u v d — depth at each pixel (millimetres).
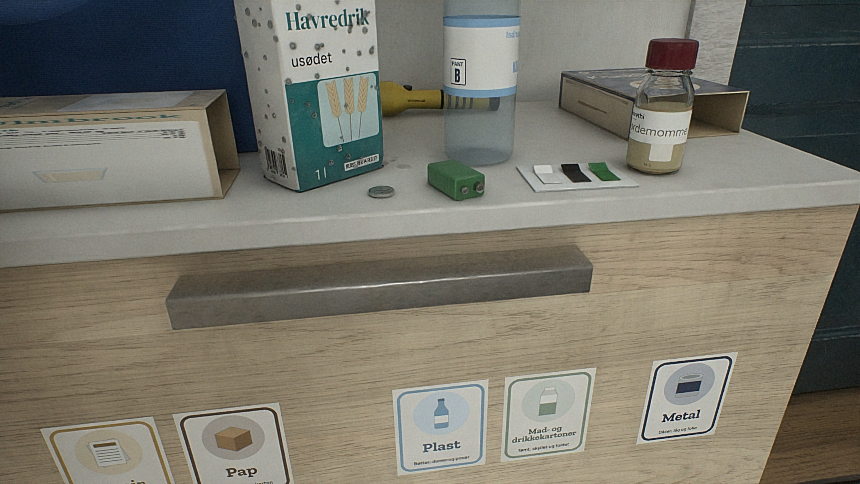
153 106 374
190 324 360
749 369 507
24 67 448
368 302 373
